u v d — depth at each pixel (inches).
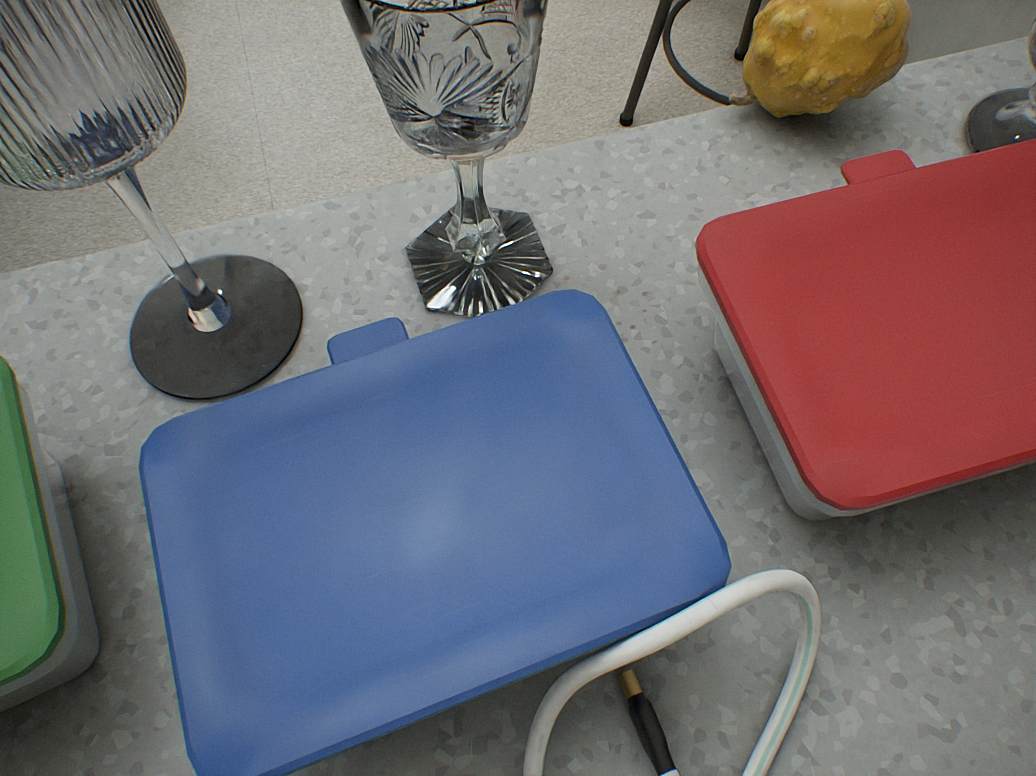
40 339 14.58
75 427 13.74
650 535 10.05
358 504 10.33
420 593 9.79
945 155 16.08
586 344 11.22
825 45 14.53
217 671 9.31
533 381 11.10
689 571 9.71
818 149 16.24
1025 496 12.77
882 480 10.19
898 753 11.10
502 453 10.61
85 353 14.42
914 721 11.29
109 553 12.69
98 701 11.67
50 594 9.80
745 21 64.37
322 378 11.07
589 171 16.11
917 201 12.31
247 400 10.94
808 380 10.89
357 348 11.38
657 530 10.03
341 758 11.24
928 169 12.53
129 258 15.38
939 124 16.47
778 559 12.39
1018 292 11.58
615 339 11.24
